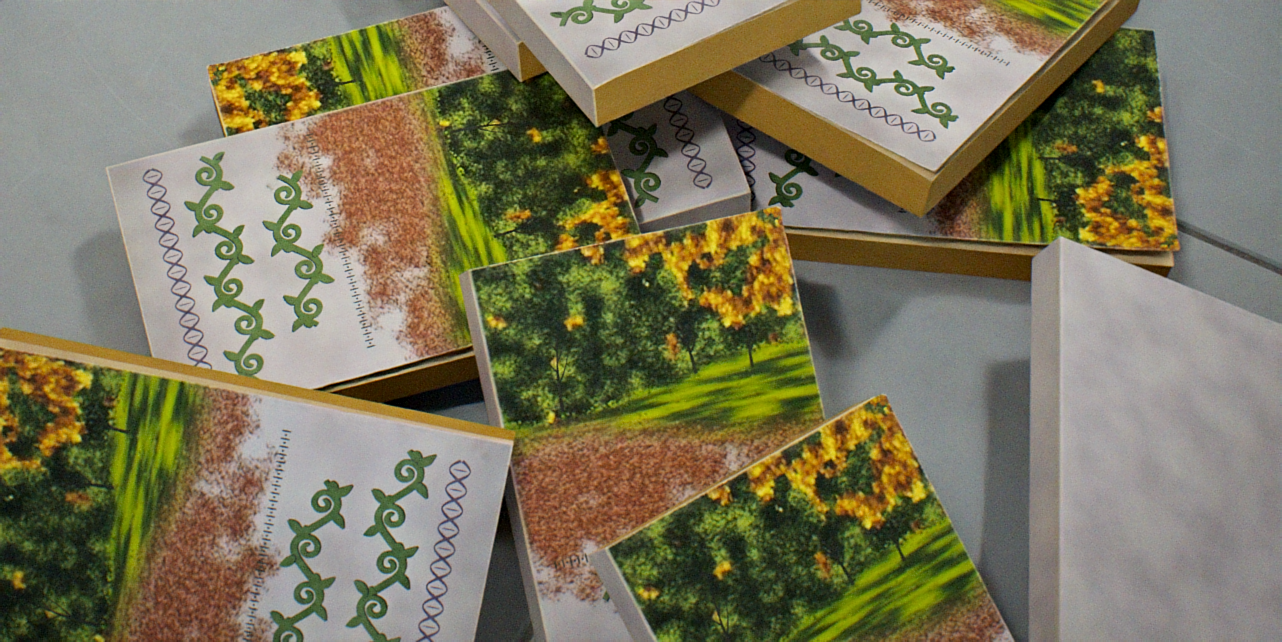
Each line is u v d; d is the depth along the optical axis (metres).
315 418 1.056
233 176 1.155
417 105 1.170
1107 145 1.221
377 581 1.062
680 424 1.089
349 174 1.155
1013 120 1.190
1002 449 1.168
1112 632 1.066
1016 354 1.192
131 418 1.057
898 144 1.145
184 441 1.058
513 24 1.161
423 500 1.058
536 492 1.077
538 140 1.160
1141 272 1.161
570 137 1.161
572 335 1.088
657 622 1.040
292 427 1.057
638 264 1.095
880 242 1.193
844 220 1.190
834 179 1.202
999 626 1.067
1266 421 1.151
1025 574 1.141
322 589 1.063
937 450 1.166
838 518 1.062
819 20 1.147
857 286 1.202
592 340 1.089
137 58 1.230
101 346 1.158
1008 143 1.218
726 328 1.096
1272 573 1.114
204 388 1.056
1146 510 1.102
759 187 1.197
